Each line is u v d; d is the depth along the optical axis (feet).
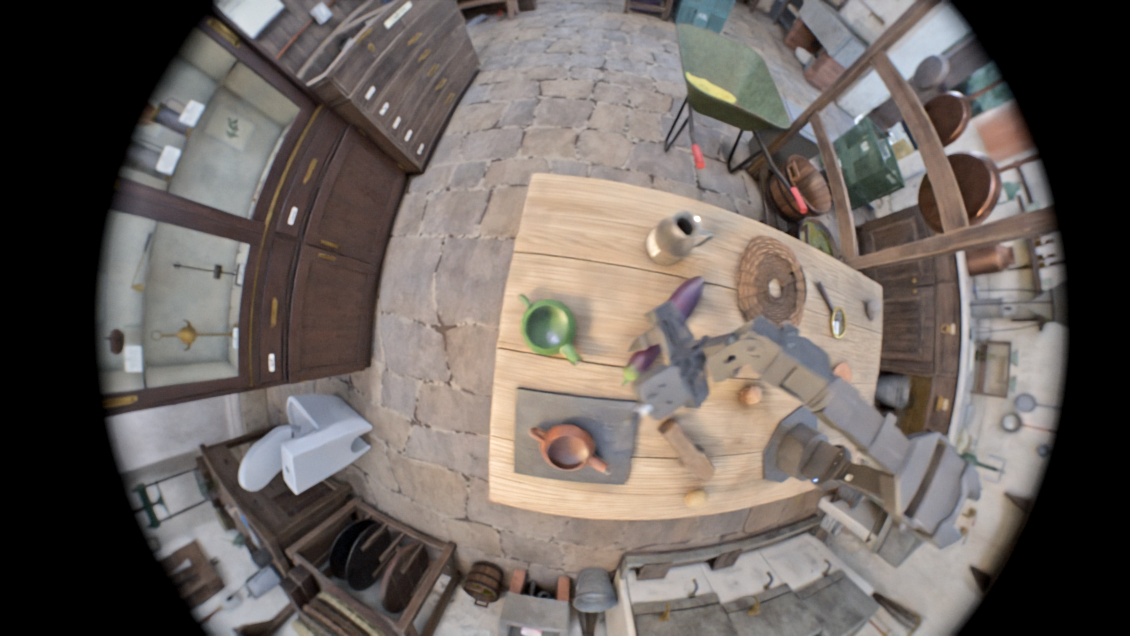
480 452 3.802
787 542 3.519
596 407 1.328
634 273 1.391
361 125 2.040
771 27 4.382
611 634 2.444
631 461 1.358
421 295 3.881
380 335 3.863
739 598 2.340
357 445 3.563
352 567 1.954
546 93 4.033
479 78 4.052
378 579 2.490
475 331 3.864
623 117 4.014
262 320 1.385
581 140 3.981
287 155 1.224
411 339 3.853
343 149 1.987
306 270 2.000
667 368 0.760
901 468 0.266
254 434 2.783
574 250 1.392
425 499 3.747
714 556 3.357
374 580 2.344
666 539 3.754
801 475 1.087
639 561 3.436
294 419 2.636
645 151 3.981
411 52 1.924
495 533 3.744
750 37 4.276
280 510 1.749
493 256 3.909
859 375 1.380
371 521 3.226
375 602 1.912
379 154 2.750
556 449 1.299
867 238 3.571
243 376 1.094
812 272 1.403
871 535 1.817
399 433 3.795
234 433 2.329
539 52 4.092
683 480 1.354
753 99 2.625
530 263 1.389
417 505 3.736
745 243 1.403
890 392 2.756
